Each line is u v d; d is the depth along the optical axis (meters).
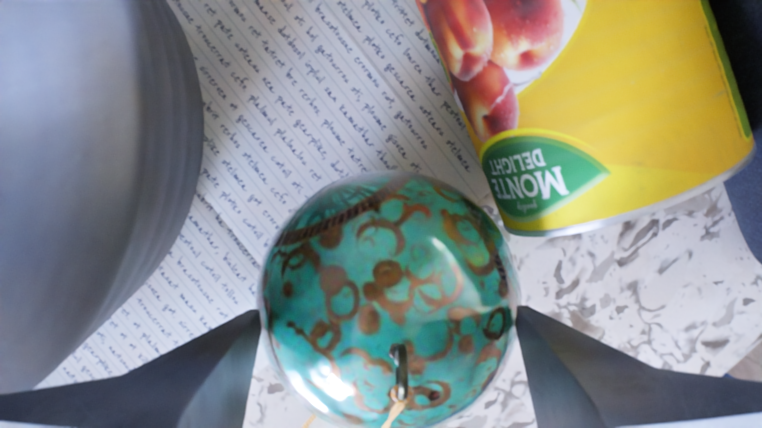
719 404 0.081
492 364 0.133
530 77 0.124
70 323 0.114
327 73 0.186
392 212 0.130
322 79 0.186
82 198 0.107
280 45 0.184
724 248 0.201
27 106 0.097
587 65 0.117
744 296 0.204
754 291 0.204
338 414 0.132
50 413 0.081
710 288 0.203
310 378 0.129
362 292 0.122
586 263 0.199
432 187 0.141
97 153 0.107
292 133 0.188
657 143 0.118
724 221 0.199
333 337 0.123
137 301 0.194
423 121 0.190
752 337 0.206
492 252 0.135
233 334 0.118
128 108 0.110
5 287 0.103
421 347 0.121
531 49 0.121
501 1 0.121
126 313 0.194
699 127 0.118
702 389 0.085
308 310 0.125
